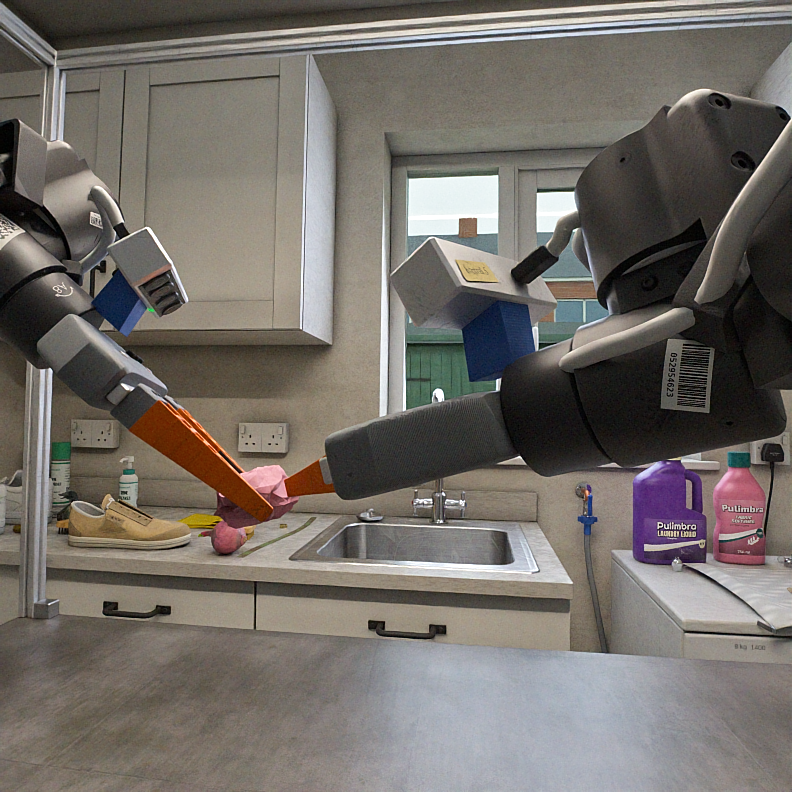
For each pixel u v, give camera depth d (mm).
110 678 763
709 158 169
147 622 970
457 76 1682
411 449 197
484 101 1668
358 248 1703
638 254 189
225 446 1735
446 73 1687
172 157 1453
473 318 231
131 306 324
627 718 682
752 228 135
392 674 793
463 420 201
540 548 1264
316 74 1488
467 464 199
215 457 297
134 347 1790
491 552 1458
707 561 1358
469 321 232
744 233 136
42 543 997
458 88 1680
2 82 1525
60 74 1029
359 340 1691
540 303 254
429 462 197
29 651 841
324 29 943
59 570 1161
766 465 1523
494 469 1622
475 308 222
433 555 1480
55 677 761
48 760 579
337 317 1703
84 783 544
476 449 201
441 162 1841
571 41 1640
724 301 152
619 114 1613
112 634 914
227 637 913
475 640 1041
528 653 869
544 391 204
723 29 1582
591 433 197
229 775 563
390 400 1833
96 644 873
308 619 1085
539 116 1644
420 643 903
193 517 1511
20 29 937
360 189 1709
